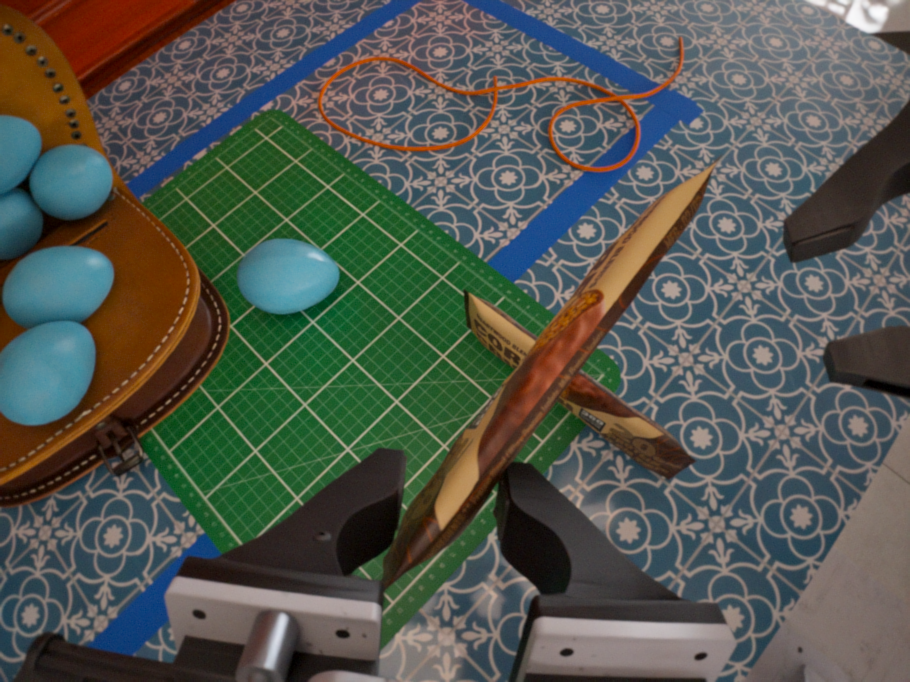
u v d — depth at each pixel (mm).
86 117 456
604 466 400
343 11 651
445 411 422
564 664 111
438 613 363
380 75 594
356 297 470
